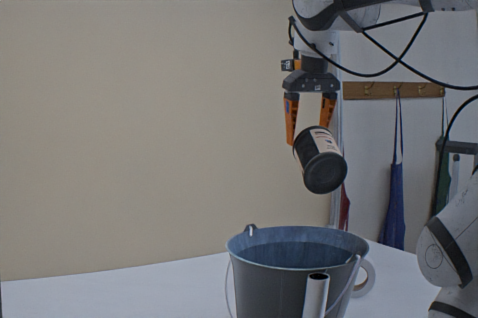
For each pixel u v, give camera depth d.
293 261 1.063
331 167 0.787
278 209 1.700
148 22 1.579
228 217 1.662
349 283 0.768
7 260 1.534
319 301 0.699
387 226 2.249
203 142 1.630
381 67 2.258
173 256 1.631
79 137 1.556
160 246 1.620
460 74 2.413
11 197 1.528
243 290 0.918
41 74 1.527
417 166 2.348
